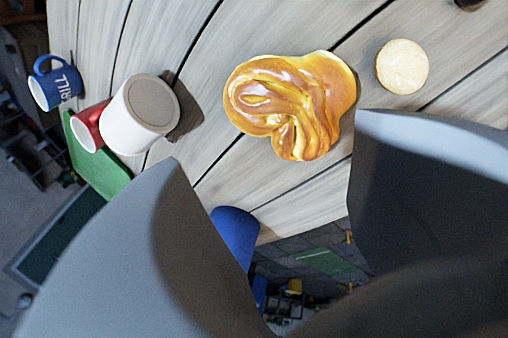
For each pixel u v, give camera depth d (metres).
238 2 0.139
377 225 0.061
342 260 2.109
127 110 0.155
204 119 0.250
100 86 0.241
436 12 0.090
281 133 0.187
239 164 0.295
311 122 0.171
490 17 0.066
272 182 0.305
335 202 0.304
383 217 0.057
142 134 0.181
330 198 0.300
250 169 0.297
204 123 0.255
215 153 0.291
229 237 0.324
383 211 0.056
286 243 2.040
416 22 0.105
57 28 0.160
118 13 0.150
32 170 1.575
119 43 0.186
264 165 0.284
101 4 0.139
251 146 0.265
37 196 1.532
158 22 0.160
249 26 0.156
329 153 0.241
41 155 1.765
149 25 0.163
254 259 2.682
